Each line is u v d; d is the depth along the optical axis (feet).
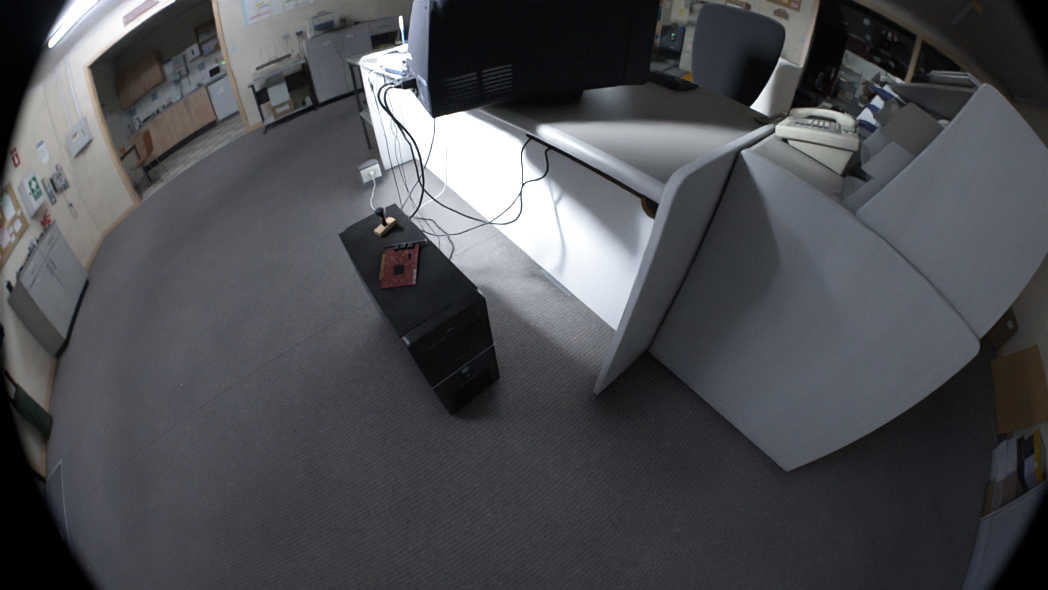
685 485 2.447
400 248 2.445
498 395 3.086
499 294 3.971
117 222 5.459
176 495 1.517
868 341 1.396
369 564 1.815
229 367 2.894
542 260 3.956
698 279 2.454
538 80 1.883
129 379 2.202
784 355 2.029
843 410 1.675
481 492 2.423
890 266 1.150
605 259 3.004
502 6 1.519
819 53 21.606
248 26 6.640
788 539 1.881
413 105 4.904
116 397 1.869
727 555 1.913
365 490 2.297
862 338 1.432
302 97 10.335
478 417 2.917
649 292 2.047
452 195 5.425
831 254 1.471
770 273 1.896
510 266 4.300
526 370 3.290
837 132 1.584
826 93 23.371
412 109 5.021
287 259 4.276
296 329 3.424
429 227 4.821
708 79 4.480
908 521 1.422
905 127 0.856
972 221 0.622
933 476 1.654
